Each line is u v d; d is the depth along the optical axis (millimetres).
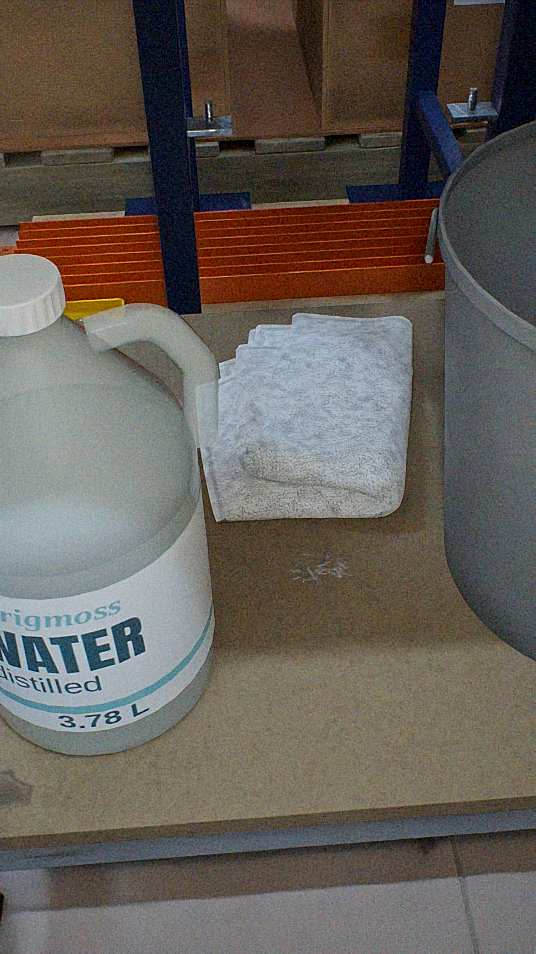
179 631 544
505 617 623
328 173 1377
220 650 643
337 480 706
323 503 714
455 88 1318
